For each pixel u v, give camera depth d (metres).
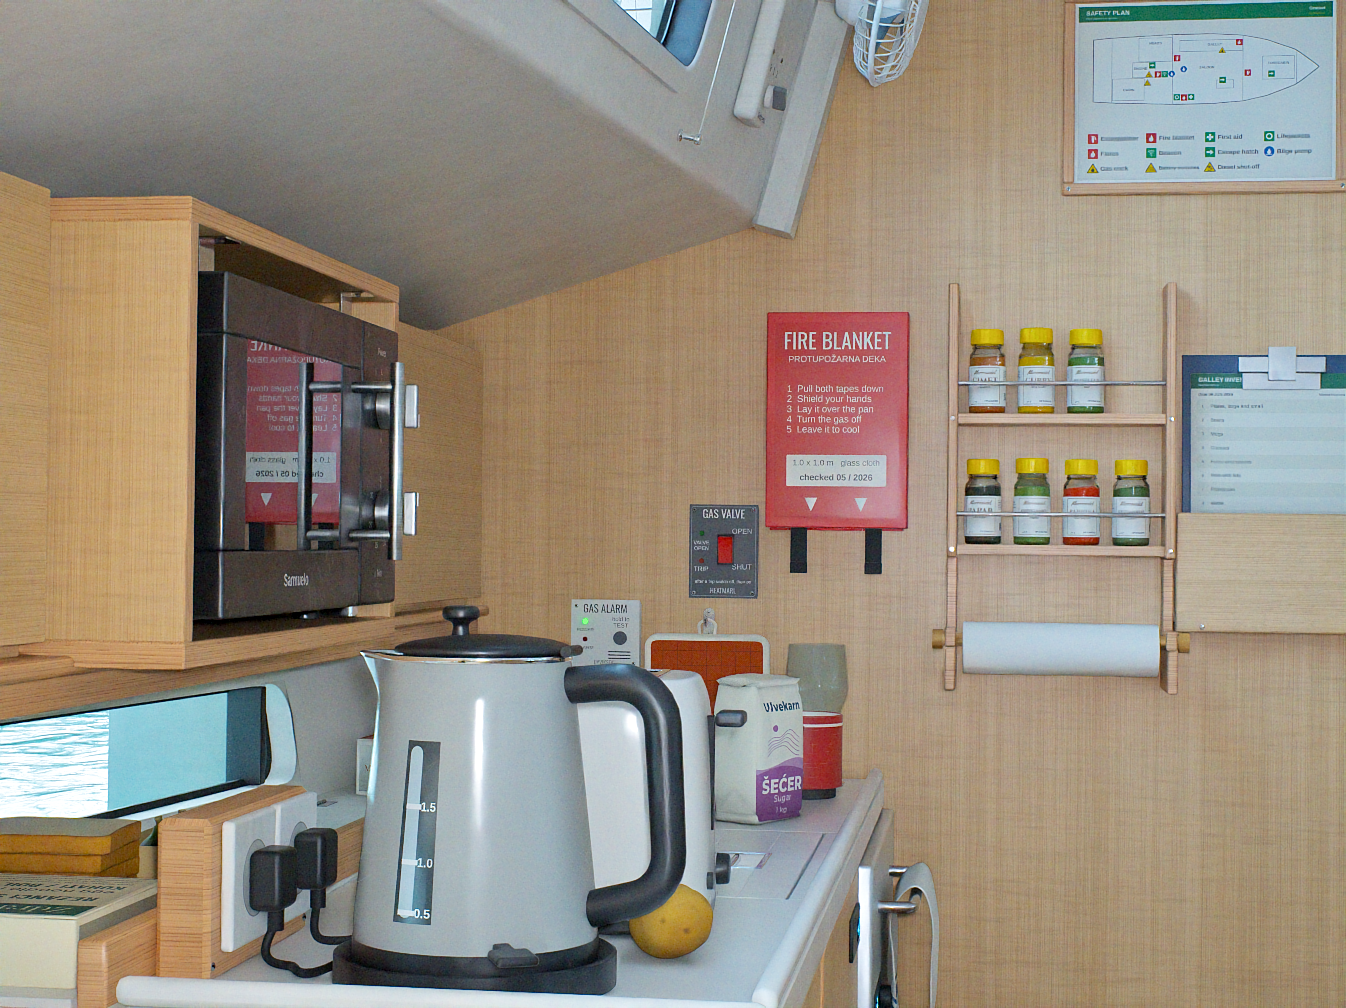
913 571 2.623
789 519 2.599
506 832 1.315
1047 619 2.598
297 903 1.512
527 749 1.328
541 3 1.653
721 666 2.632
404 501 1.862
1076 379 2.551
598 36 1.812
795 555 2.605
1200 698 2.570
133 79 1.428
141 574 1.456
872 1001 2.143
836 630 2.635
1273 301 2.567
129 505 1.458
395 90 1.632
